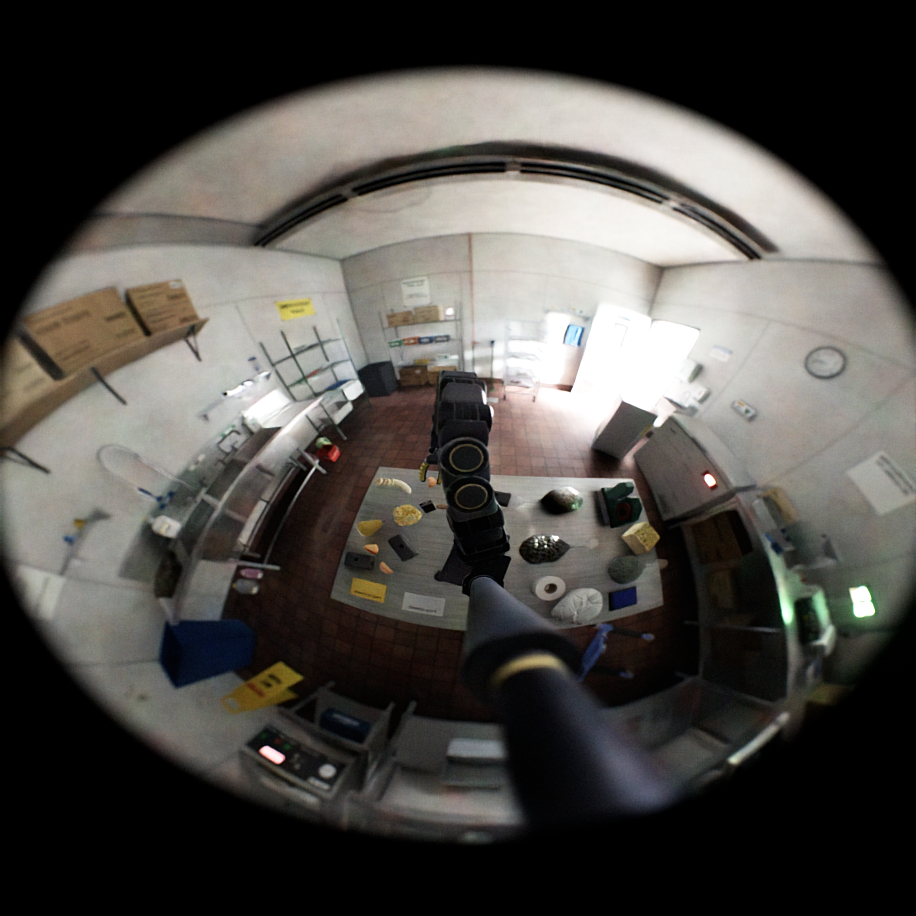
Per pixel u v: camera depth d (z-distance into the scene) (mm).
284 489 1624
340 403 2371
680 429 1101
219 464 811
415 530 588
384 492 703
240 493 762
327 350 1916
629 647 423
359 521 605
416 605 387
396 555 517
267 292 629
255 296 551
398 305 1992
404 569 481
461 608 384
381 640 663
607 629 574
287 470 1689
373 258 1163
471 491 213
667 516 1146
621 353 2083
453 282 1646
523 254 1119
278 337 1092
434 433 512
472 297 1842
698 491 851
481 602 109
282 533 1248
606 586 379
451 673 480
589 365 2465
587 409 2682
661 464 1363
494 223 635
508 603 92
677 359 1826
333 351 2039
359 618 784
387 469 790
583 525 565
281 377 1352
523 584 435
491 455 1987
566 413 2571
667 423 1271
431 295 1853
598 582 397
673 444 1201
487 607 90
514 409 2633
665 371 2147
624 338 1840
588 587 391
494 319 2185
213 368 580
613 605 312
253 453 1130
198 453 613
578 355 2485
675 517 1090
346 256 1015
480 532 233
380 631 724
